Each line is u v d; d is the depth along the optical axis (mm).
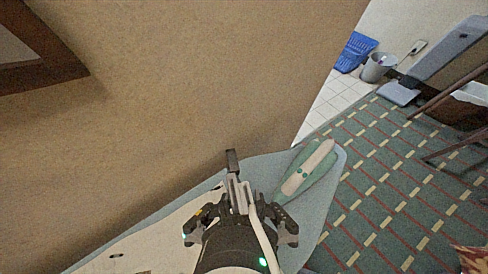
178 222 502
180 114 367
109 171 366
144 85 277
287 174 530
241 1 275
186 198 538
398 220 1335
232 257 126
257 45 357
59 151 278
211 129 474
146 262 454
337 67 2279
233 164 286
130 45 230
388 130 1770
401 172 1536
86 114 260
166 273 443
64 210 375
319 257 1196
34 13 171
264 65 414
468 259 908
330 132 1742
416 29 1843
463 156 1634
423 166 1572
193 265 452
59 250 469
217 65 333
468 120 1846
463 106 1660
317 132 1739
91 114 264
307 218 516
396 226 1313
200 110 394
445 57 1651
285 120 762
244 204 261
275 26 350
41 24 170
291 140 1075
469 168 1575
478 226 1345
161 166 460
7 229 336
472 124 1820
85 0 186
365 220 1325
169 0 221
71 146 282
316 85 687
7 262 398
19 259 411
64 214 384
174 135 403
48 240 417
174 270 446
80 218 423
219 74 351
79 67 202
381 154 1624
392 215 1351
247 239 144
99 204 425
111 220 508
